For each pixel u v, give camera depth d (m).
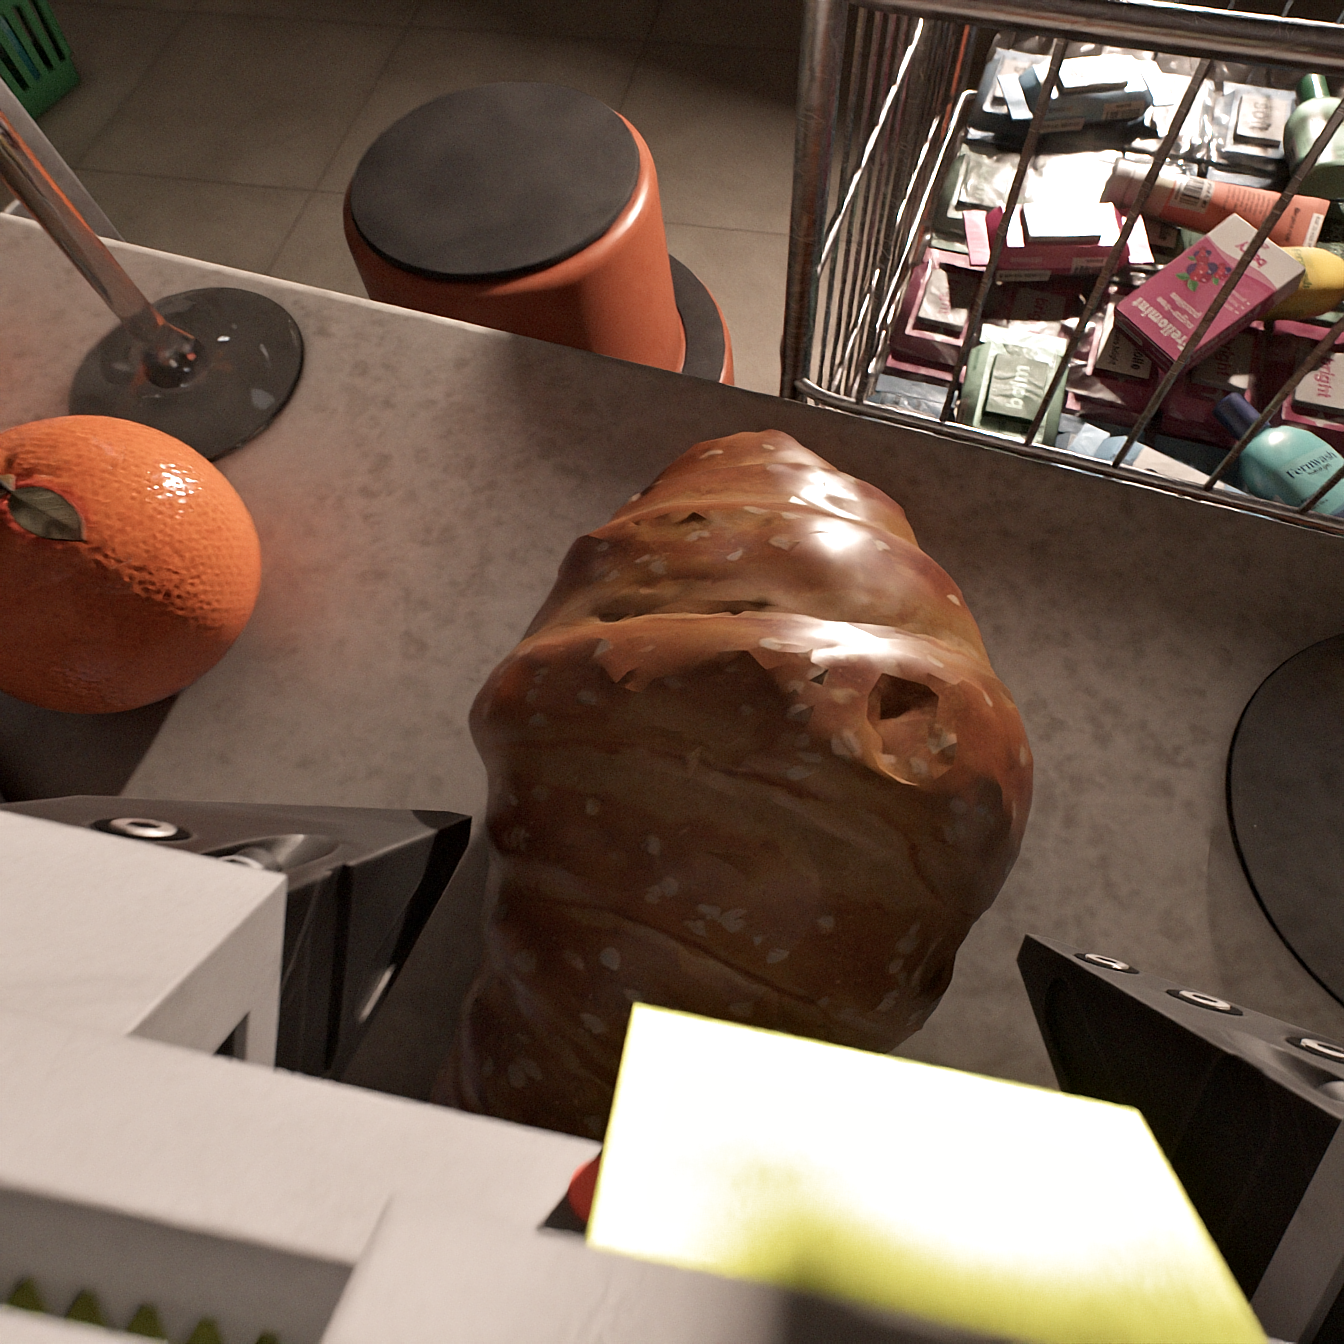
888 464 0.187
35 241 0.237
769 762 0.106
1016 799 0.122
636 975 0.110
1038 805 0.155
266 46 1.583
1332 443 0.483
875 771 0.106
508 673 0.127
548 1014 0.113
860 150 0.419
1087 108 0.576
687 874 0.107
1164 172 0.532
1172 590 0.170
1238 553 0.173
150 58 1.591
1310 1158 0.072
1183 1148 0.088
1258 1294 0.074
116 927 0.061
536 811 0.118
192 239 1.372
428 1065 0.143
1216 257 0.480
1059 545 0.176
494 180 0.742
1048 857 0.151
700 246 1.288
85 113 1.533
